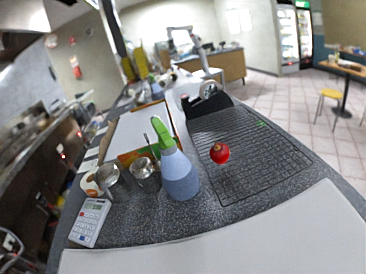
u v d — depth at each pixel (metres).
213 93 0.663
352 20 1.659
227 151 0.382
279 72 3.317
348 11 1.626
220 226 0.287
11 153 1.147
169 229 0.309
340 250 0.142
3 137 1.197
